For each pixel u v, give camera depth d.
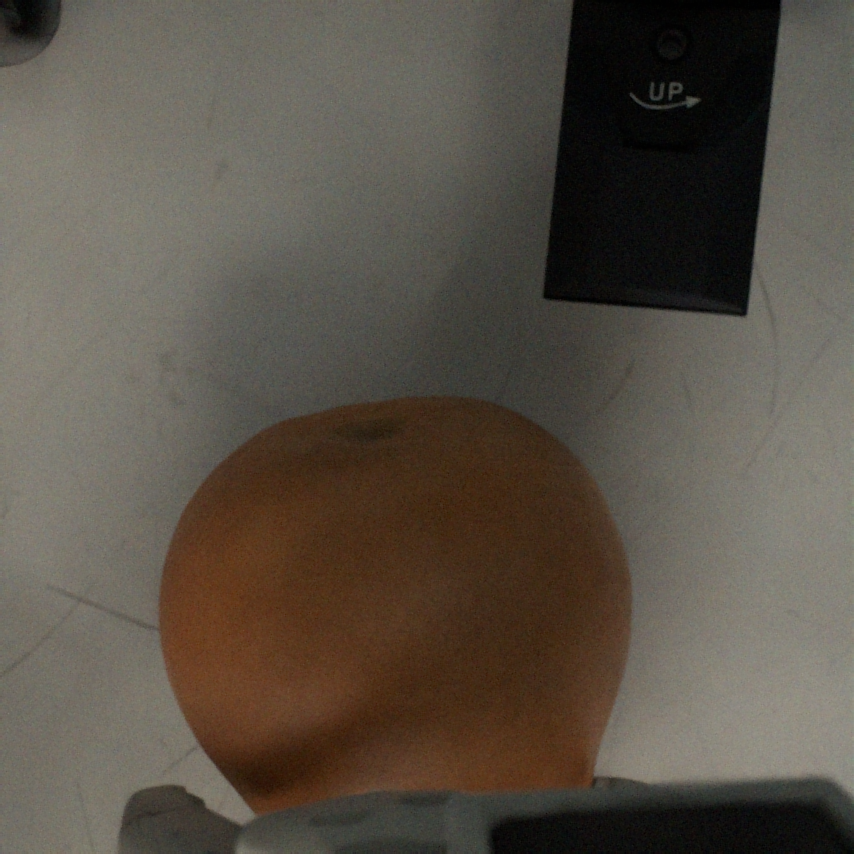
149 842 0.158
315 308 0.220
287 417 0.221
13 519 0.232
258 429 0.222
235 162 0.221
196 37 0.221
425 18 0.214
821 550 0.206
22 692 0.233
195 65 0.222
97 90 0.225
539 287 0.212
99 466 0.228
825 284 0.204
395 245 0.216
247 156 0.221
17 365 0.230
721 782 0.096
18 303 0.230
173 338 0.225
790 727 0.208
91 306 0.227
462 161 0.214
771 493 0.207
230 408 0.223
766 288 0.205
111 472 0.228
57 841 0.233
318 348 0.220
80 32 0.225
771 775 0.209
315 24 0.217
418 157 0.215
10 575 0.233
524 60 0.211
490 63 0.212
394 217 0.216
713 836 0.085
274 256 0.220
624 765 0.213
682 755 0.211
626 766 0.213
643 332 0.209
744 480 0.207
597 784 0.192
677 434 0.209
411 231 0.216
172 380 0.225
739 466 0.207
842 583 0.205
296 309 0.220
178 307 0.224
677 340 0.208
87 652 0.230
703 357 0.208
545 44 0.210
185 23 0.222
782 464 0.206
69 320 0.228
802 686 0.207
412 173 0.215
